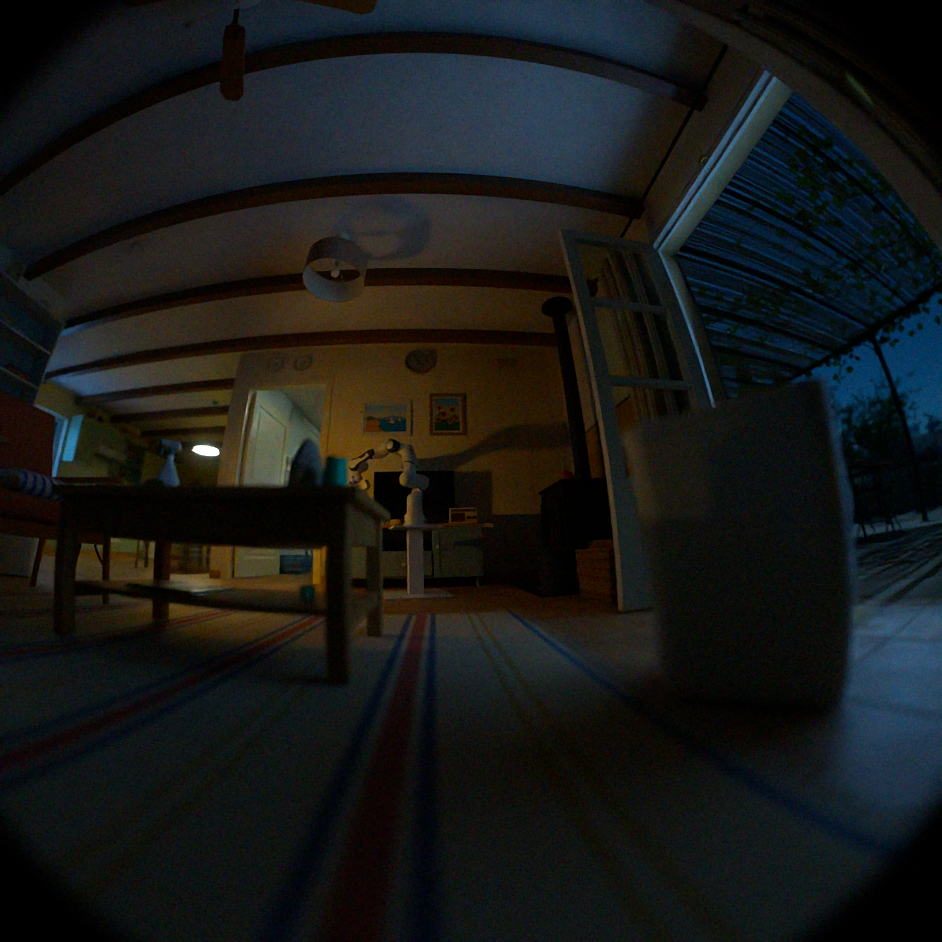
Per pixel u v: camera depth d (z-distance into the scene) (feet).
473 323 10.625
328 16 2.476
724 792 0.718
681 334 5.226
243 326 9.697
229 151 4.357
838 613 1.004
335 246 6.088
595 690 1.832
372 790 0.981
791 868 0.310
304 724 1.454
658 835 0.629
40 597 2.706
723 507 1.487
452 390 11.384
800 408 1.229
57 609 1.855
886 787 0.345
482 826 0.798
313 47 2.776
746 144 3.388
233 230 6.198
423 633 3.642
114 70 1.877
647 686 1.784
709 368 5.482
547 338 11.101
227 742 1.148
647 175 5.323
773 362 11.947
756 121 2.928
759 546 1.330
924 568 2.165
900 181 0.618
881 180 3.272
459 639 3.350
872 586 2.372
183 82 2.613
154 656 2.010
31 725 0.640
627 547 4.232
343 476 2.697
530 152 5.140
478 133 4.780
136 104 2.569
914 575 2.108
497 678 2.203
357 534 2.833
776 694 1.120
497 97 4.089
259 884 0.459
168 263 6.572
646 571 4.206
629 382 4.897
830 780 0.533
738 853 0.449
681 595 1.587
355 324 10.331
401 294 9.150
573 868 0.578
